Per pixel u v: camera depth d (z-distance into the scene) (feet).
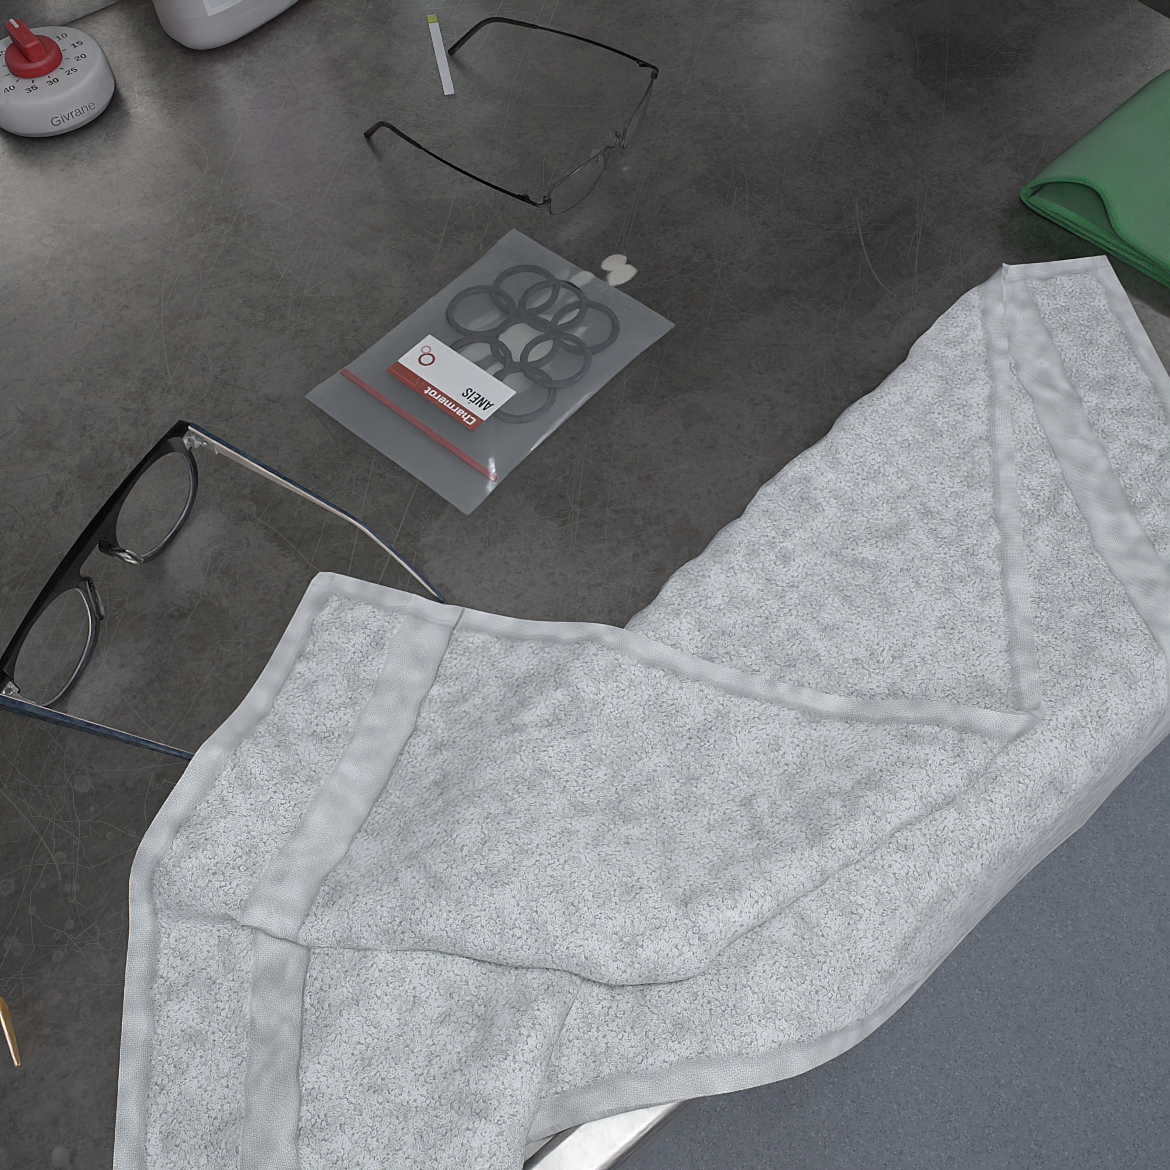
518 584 1.690
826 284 1.981
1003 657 1.568
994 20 2.343
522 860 1.351
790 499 1.698
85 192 2.154
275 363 1.924
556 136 2.198
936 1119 3.904
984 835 1.428
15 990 1.414
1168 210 1.993
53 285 2.032
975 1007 4.084
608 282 1.995
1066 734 1.485
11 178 2.180
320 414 1.865
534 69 2.304
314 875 1.413
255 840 1.425
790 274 1.995
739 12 2.380
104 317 1.989
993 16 2.349
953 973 4.145
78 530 1.762
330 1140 1.256
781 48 2.316
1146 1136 3.859
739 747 1.507
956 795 1.428
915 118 2.195
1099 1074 3.961
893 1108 3.925
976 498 1.713
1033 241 2.019
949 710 1.459
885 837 1.399
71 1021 1.393
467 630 1.638
